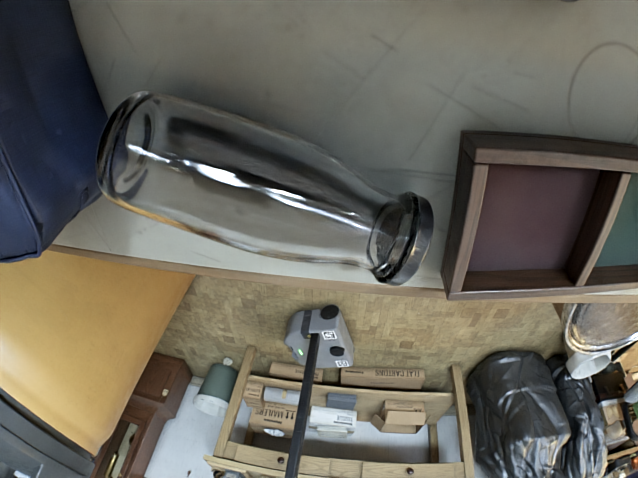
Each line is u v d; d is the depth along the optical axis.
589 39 0.103
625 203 0.140
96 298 0.812
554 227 0.160
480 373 1.611
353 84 0.142
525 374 1.450
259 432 1.865
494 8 0.108
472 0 0.108
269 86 0.147
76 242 0.240
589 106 0.122
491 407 1.425
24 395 0.525
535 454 1.083
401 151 0.158
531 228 0.163
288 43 0.134
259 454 1.324
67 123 0.133
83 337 0.734
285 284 0.227
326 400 1.804
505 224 0.165
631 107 0.114
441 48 0.125
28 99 0.107
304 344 1.505
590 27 0.099
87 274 0.809
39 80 0.112
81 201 0.148
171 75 0.148
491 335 1.544
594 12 0.094
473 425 1.930
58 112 0.127
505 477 1.156
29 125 0.110
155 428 1.814
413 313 1.505
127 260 0.241
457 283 0.171
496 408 1.387
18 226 0.115
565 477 1.070
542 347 1.571
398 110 0.146
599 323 0.519
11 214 0.112
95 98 0.152
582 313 0.512
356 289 0.221
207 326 1.826
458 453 1.770
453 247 0.168
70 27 0.125
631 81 0.106
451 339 1.596
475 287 0.177
